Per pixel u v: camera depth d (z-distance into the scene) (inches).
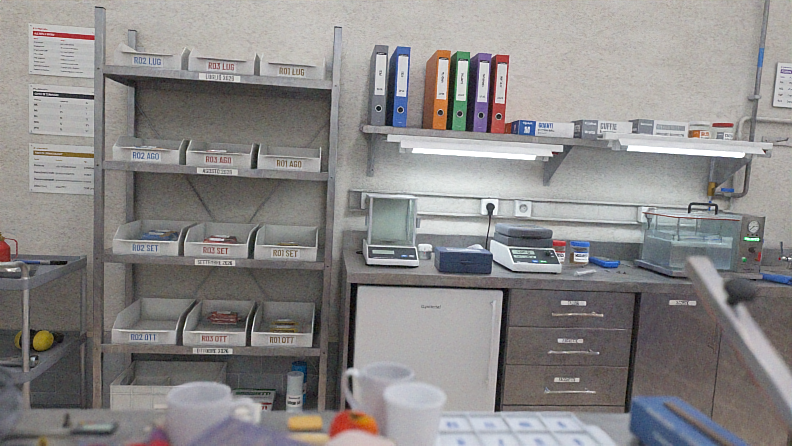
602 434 37.72
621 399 90.46
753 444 93.86
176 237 98.66
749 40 110.94
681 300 89.86
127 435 34.53
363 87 103.81
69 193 100.02
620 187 111.07
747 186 112.02
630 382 91.20
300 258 90.75
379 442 29.73
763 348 29.37
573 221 110.72
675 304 89.82
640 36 108.49
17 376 80.17
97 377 88.46
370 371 37.89
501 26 105.43
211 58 85.81
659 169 111.57
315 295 106.66
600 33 107.59
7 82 97.23
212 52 100.36
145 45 99.05
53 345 94.67
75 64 98.03
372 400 35.66
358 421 32.98
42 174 99.22
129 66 84.46
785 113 113.28
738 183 113.68
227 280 104.61
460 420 39.33
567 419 40.46
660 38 108.96
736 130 112.51
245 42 100.80
